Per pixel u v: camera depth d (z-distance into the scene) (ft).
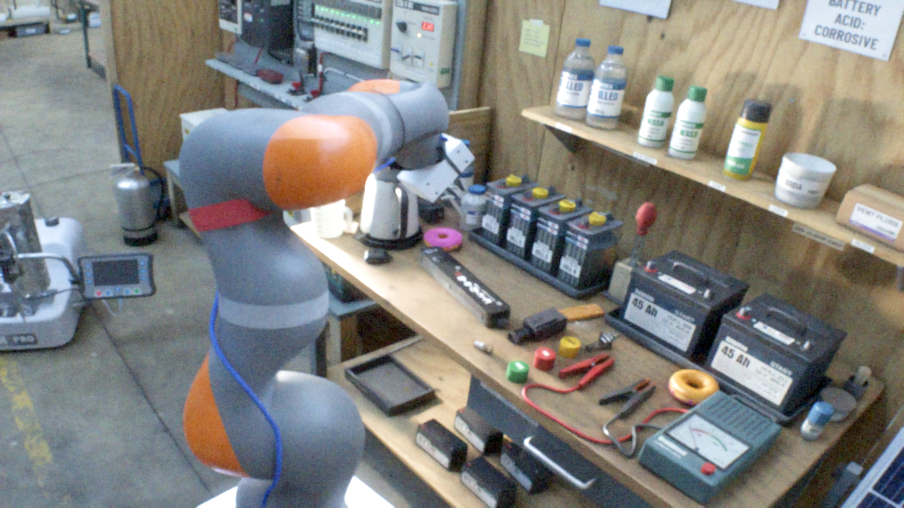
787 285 5.024
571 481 4.024
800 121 4.552
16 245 7.606
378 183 5.726
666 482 3.650
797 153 4.458
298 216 8.370
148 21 10.963
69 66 22.552
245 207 2.483
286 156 2.343
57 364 8.104
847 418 4.184
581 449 3.962
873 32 3.926
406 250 5.977
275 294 2.559
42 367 8.014
